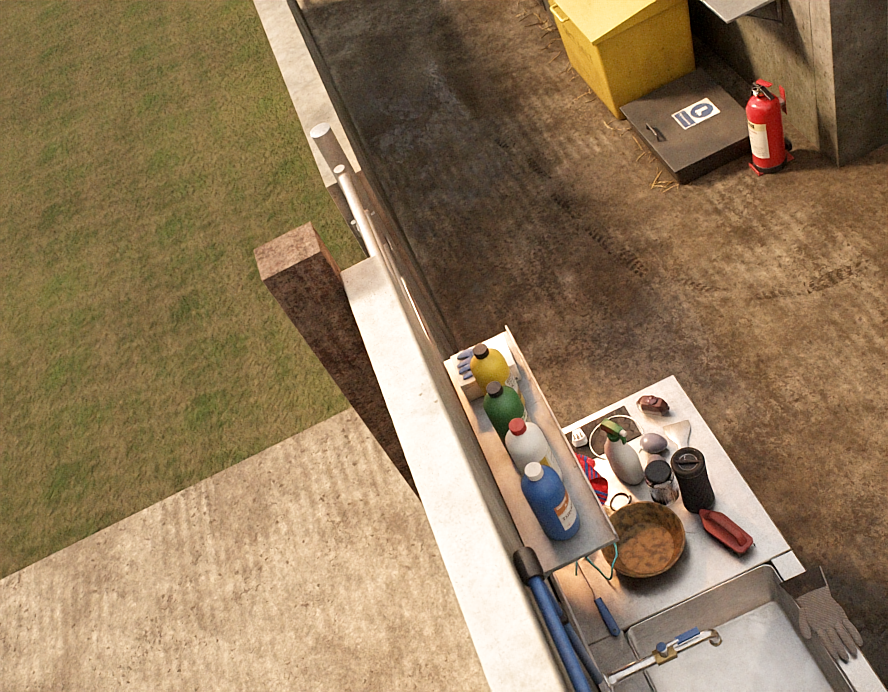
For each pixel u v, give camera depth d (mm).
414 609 3746
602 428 2667
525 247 4769
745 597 2617
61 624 4298
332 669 3707
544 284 4571
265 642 3883
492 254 4818
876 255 4030
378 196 4009
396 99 5954
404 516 4029
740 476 2694
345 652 3733
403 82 6044
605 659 2507
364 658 3690
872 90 4144
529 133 5307
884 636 3110
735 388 3866
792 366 3839
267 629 3917
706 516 2586
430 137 5594
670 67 4964
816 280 4055
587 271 4529
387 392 2021
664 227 4535
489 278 4721
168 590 4211
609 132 5085
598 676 2124
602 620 2574
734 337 4019
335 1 6999
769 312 4036
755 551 2548
